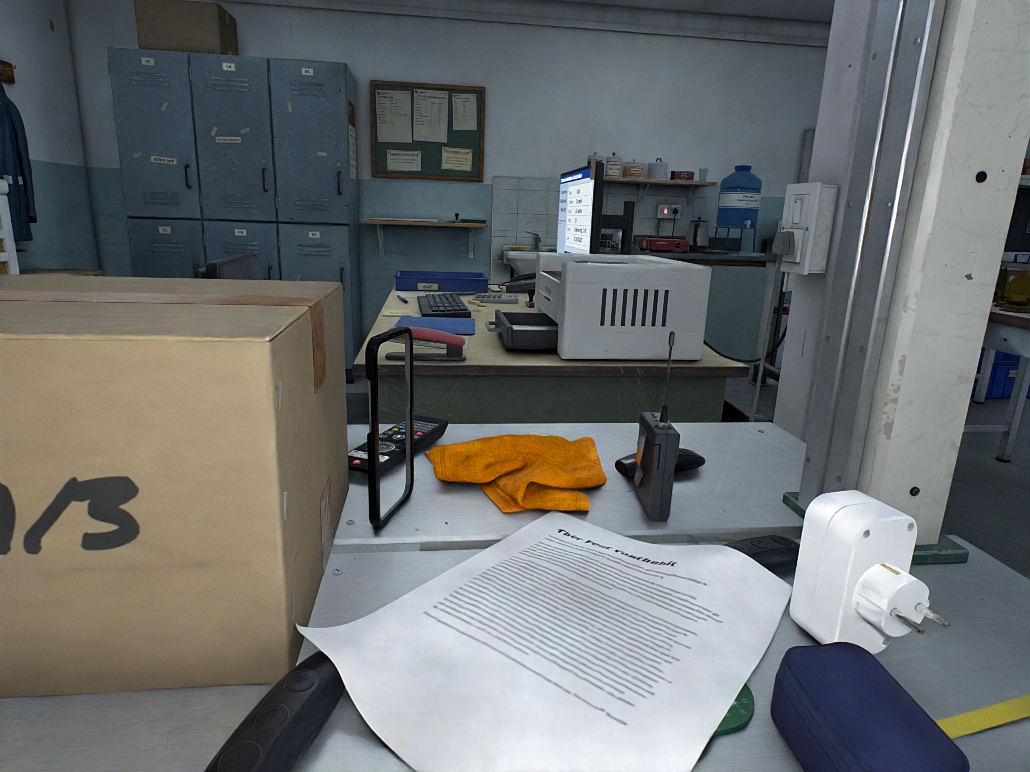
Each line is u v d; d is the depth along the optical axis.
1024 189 4.560
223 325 0.337
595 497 0.617
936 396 0.488
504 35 3.883
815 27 4.097
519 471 0.633
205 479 0.325
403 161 3.982
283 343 0.340
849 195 0.514
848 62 0.937
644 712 0.343
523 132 4.039
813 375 1.024
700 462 0.683
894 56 0.468
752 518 0.585
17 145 3.023
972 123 0.437
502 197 4.119
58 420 0.309
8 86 3.080
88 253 3.803
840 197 0.956
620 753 0.316
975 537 2.210
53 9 3.445
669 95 4.092
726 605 0.438
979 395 3.947
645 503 0.582
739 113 4.176
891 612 0.364
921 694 0.370
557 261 1.451
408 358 0.575
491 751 0.317
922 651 0.408
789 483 0.668
